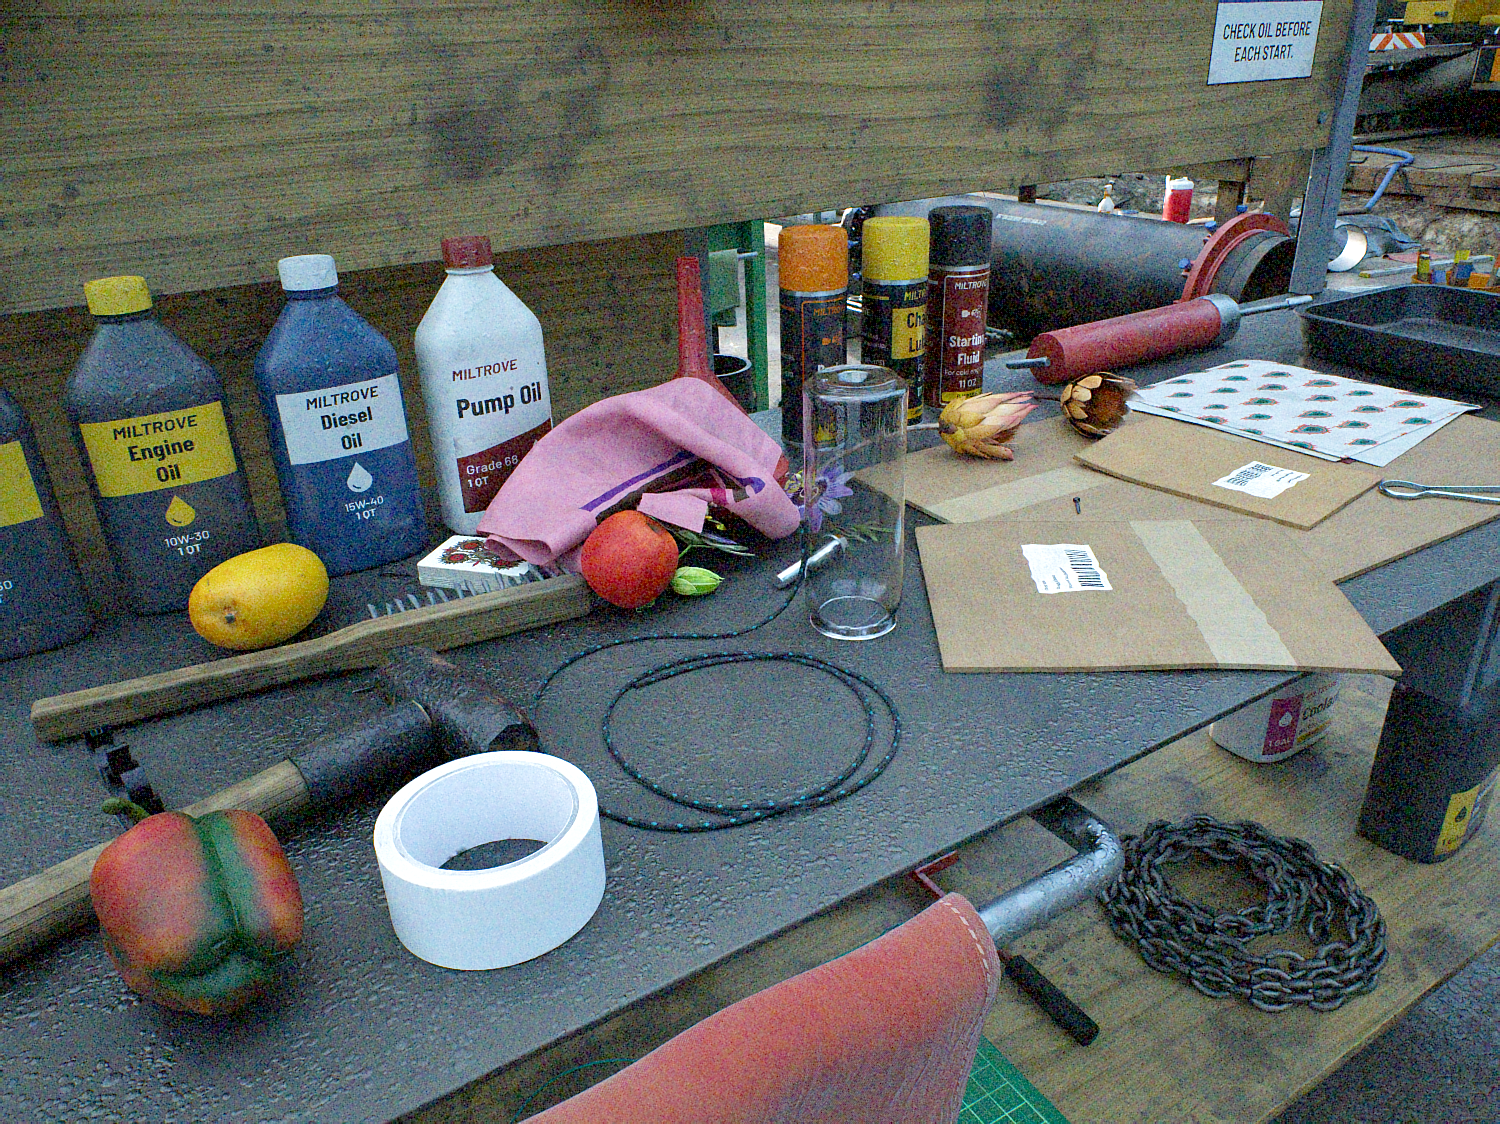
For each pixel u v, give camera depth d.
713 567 0.843
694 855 0.547
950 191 1.197
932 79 1.134
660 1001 1.184
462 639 0.740
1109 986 1.183
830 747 0.626
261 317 1.049
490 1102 1.078
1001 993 1.179
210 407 0.767
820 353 1.039
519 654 0.732
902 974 0.492
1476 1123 1.354
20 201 0.767
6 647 0.740
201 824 0.477
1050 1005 1.136
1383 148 10.730
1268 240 3.591
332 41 0.834
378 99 0.865
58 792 0.610
